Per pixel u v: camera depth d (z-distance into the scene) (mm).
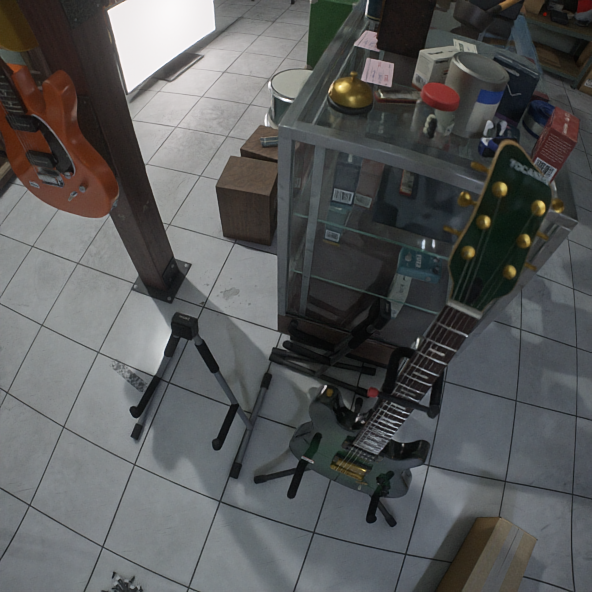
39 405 1226
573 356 1418
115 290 1480
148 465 1167
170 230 1634
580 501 1124
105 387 1286
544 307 1531
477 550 950
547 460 1205
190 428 1240
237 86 2198
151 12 1853
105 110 813
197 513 1103
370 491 977
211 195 1739
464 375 1372
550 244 648
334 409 745
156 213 1231
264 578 1010
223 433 1067
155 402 1275
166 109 2070
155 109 2071
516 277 387
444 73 678
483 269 399
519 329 1475
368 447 765
